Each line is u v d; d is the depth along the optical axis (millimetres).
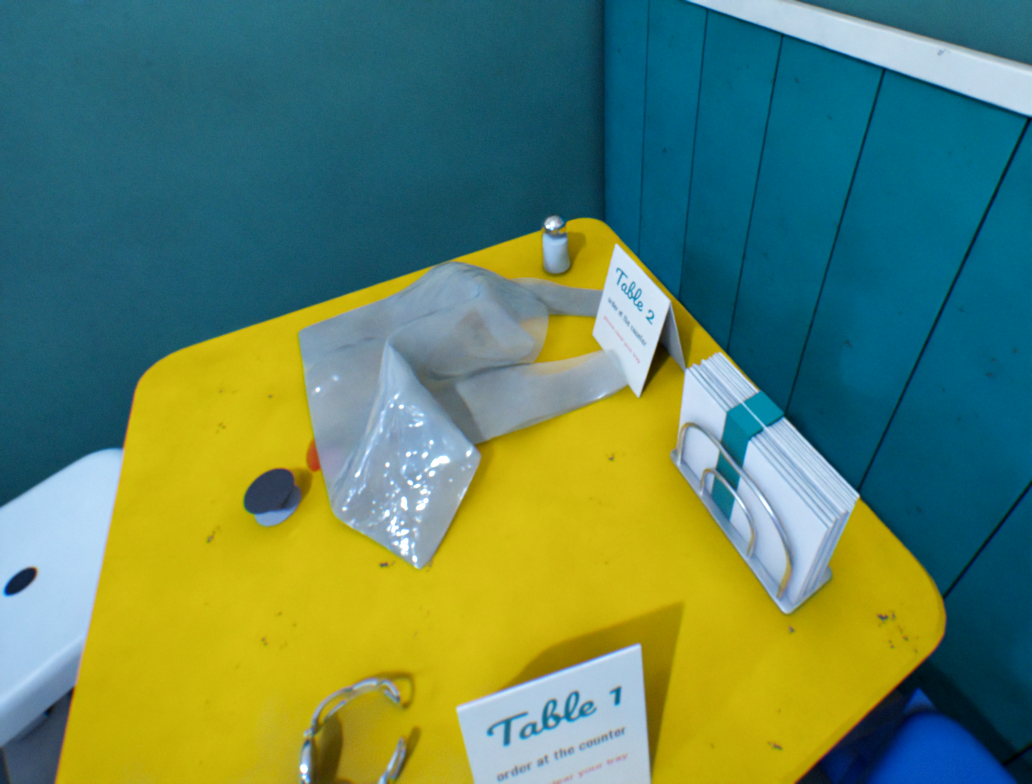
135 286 873
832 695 377
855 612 417
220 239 908
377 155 985
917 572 439
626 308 586
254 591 434
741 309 983
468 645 404
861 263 723
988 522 671
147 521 480
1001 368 601
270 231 946
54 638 627
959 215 592
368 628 413
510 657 397
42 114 717
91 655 402
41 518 741
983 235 576
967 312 616
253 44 806
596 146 1251
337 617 419
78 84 723
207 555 457
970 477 675
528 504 488
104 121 755
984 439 643
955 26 550
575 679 296
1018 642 684
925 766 532
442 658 397
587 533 467
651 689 381
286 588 436
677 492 495
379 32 891
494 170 1133
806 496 372
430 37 938
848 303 763
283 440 543
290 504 489
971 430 655
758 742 359
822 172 735
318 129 910
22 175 735
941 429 691
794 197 792
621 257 588
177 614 422
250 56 811
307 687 385
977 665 752
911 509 773
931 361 675
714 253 1004
